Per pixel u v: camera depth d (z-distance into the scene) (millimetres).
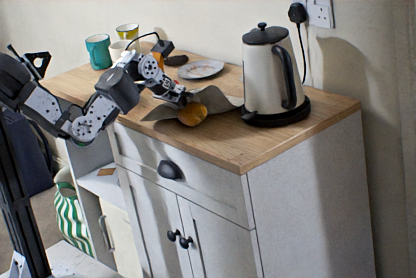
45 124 1811
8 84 1799
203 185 2043
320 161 2034
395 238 2210
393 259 2253
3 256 3398
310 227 2074
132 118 2205
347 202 2145
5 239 3523
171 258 2369
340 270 2201
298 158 1979
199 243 2187
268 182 1934
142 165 2256
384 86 2010
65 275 2320
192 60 2543
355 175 2137
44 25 3467
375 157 2142
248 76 1998
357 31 2007
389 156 2098
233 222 1990
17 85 1817
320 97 2125
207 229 2121
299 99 2017
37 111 1806
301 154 1982
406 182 2059
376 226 2254
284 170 1958
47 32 3472
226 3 2386
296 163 1979
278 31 1976
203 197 2052
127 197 2421
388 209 2185
